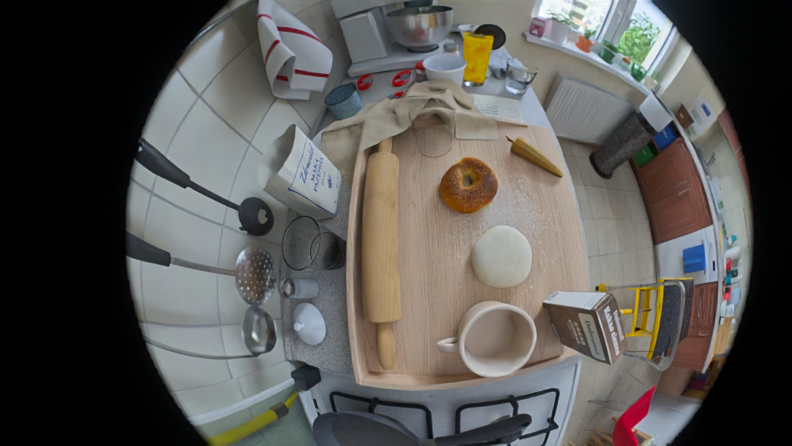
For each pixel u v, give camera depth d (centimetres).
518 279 26.1
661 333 42.8
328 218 33.9
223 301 14.8
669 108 53.0
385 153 29.1
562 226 30.5
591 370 94.4
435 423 25.4
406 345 26.8
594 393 87.0
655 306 99.4
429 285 29.1
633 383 80.2
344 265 31.6
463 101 36.4
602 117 95.7
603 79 69.4
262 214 25.7
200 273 11.3
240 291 15.2
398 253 27.9
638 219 122.4
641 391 72.8
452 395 27.2
